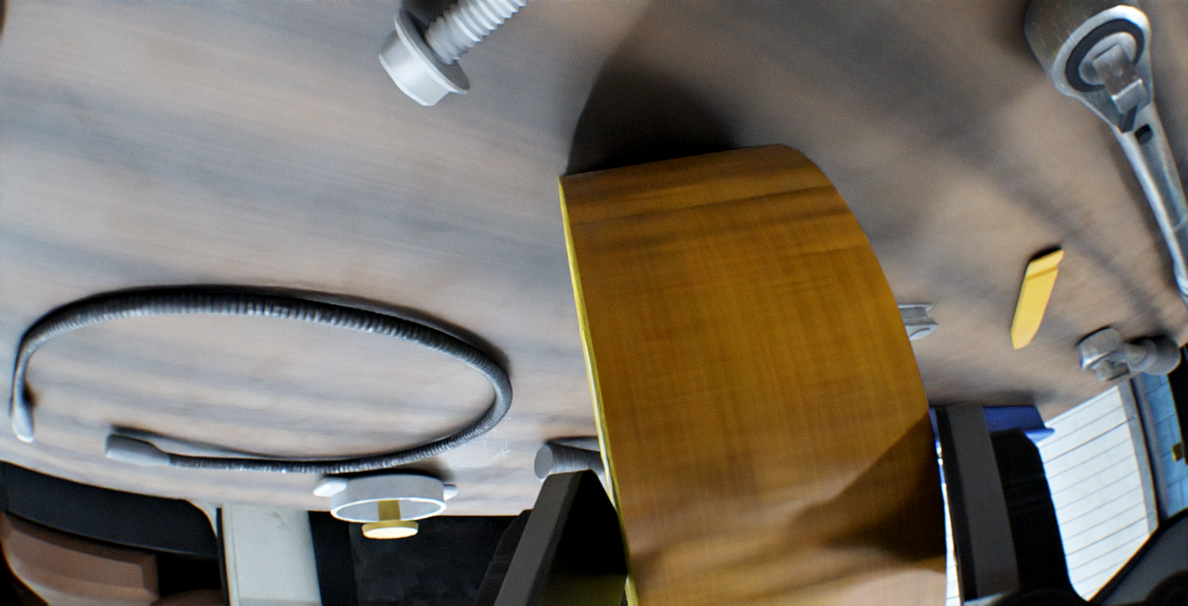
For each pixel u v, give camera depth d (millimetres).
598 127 162
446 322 233
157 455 283
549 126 159
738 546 96
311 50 127
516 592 98
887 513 97
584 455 369
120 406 253
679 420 101
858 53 153
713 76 153
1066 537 3682
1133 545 3268
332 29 124
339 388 266
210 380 243
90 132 128
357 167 159
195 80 126
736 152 147
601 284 113
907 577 97
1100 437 3664
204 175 150
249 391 257
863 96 166
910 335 292
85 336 201
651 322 108
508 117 154
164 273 180
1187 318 462
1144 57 137
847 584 96
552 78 146
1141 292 356
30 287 170
